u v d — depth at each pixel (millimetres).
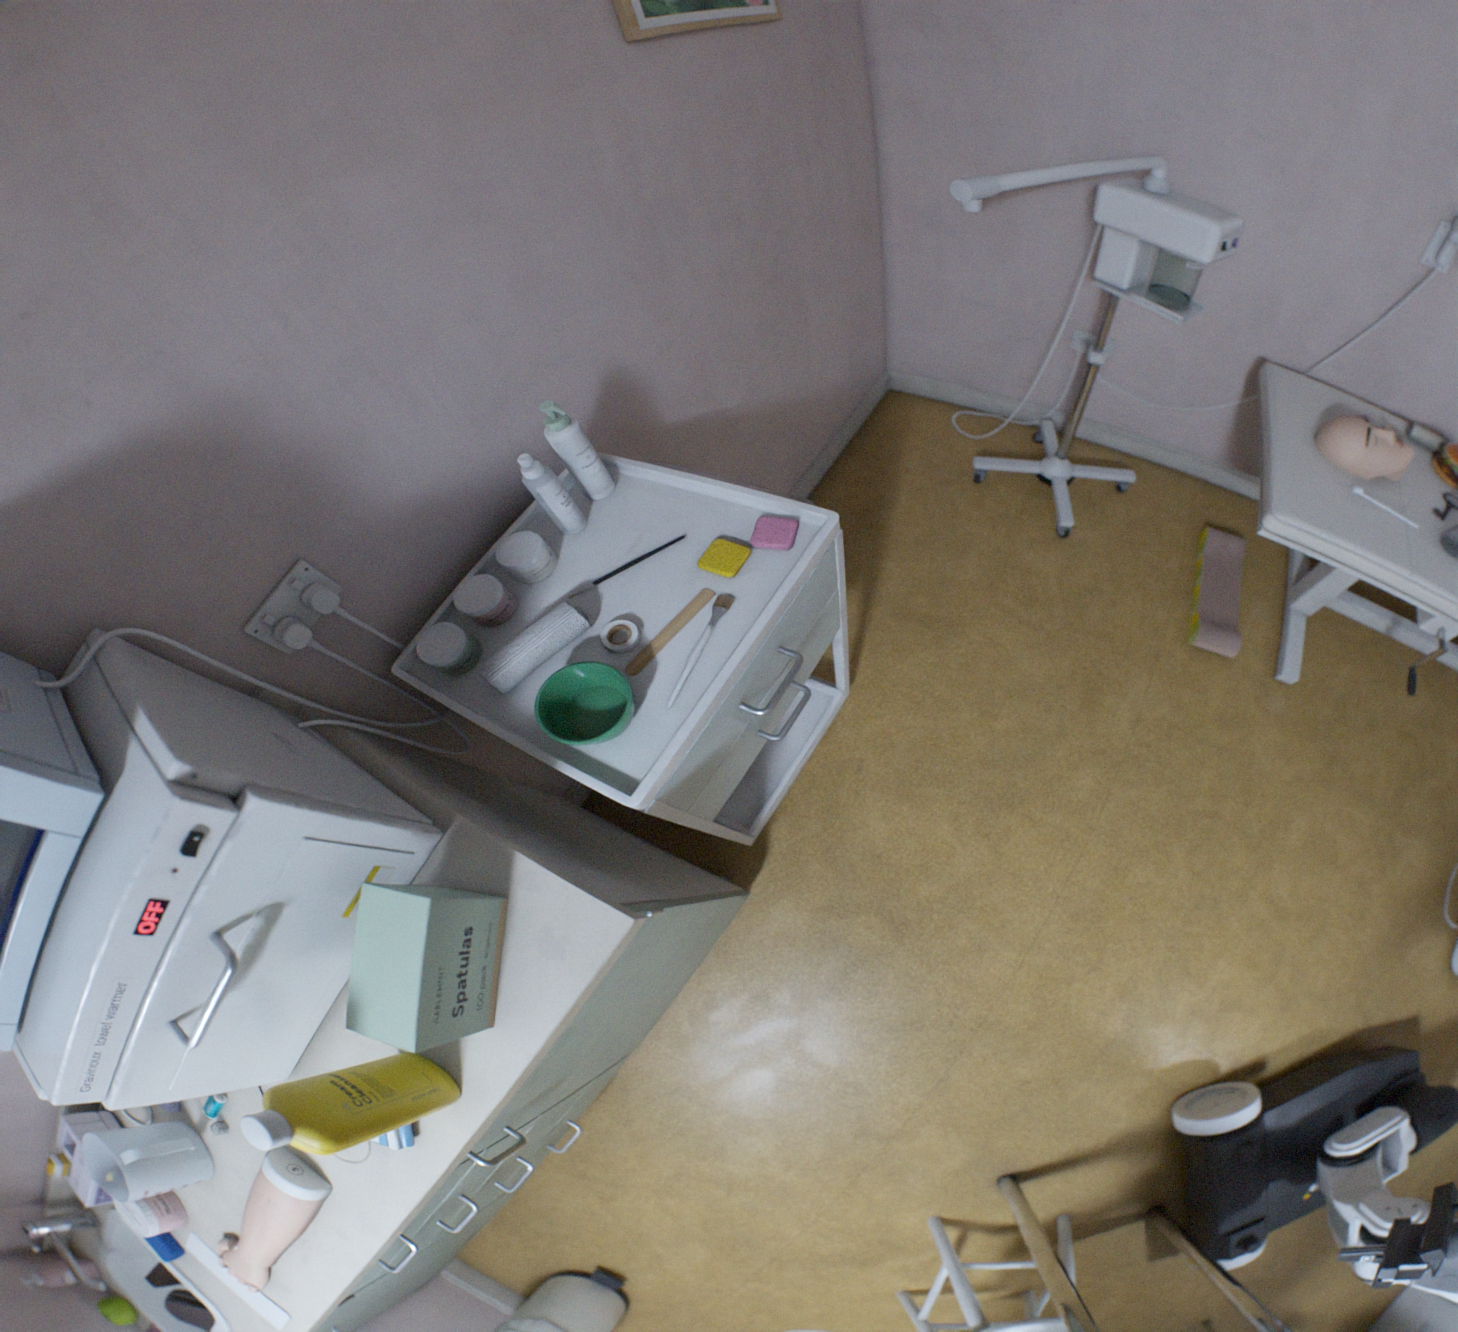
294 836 366
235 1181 340
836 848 1309
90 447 330
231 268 353
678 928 754
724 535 769
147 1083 250
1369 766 1099
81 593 373
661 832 1391
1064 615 1482
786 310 1204
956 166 1081
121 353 313
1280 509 836
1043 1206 763
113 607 408
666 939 726
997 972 1104
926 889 1227
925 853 1268
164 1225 250
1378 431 761
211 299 356
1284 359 1084
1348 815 1060
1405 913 882
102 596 394
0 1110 227
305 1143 243
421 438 654
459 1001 405
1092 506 1628
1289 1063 796
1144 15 466
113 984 233
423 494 700
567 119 516
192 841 285
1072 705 1367
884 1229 805
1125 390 1502
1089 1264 624
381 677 770
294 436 511
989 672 1447
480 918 457
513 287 636
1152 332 1268
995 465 1637
